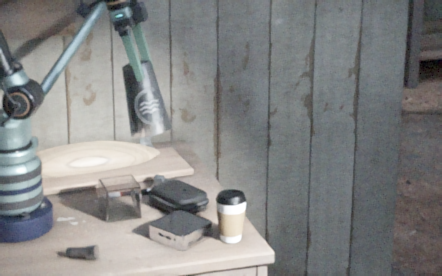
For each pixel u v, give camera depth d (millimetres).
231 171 3061
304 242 3209
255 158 3069
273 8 2936
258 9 2923
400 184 4941
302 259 3226
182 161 2786
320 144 3115
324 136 3111
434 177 5020
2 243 2376
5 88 2299
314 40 3005
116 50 2845
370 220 3250
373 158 3182
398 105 3147
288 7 2947
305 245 3213
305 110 3066
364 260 3291
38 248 2354
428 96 6072
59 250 2345
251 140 3047
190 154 2876
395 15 3049
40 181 2406
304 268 3239
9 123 2330
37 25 2744
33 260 2301
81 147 2722
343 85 3074
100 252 2337
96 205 2567
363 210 3231
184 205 2487
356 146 3152
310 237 3209
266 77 2996
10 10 2712
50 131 2866
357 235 3254
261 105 3020
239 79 2975
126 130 2927
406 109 5903
